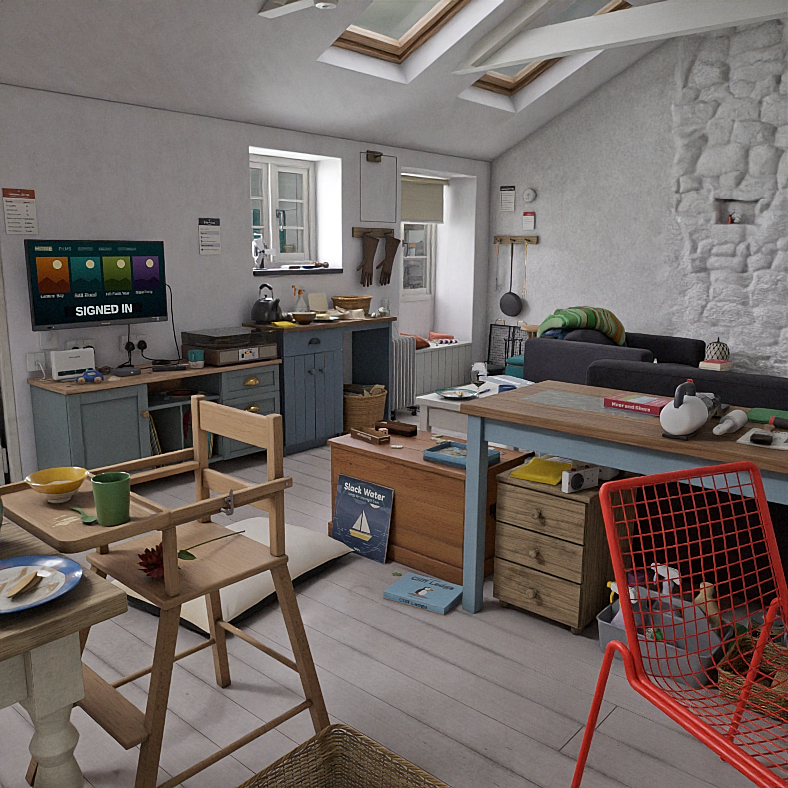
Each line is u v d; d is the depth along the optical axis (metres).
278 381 4.328
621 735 1.961
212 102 4.084
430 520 2.876
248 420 1.726
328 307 5.123
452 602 2.641
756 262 5.028
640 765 1.848
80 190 3.706
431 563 2.889
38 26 3.115
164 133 4.008
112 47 3.391
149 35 3.397
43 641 1.047
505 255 6.396
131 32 3.338
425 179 6.138
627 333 5.517
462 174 6.073
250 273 4.576
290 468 4.276
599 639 2.368
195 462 1.882
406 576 2.827
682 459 2.041
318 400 4.625
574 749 1.905
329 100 4.481
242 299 4.558
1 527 1.300
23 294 3.568
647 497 2.807
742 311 5.141
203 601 2.457
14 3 2.954
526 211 6.199
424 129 5.305
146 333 4.094
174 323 4.219
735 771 1.829
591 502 2.356
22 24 3.074
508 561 2.569
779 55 4.747
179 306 4.228
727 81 5.020
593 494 2.359
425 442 3.156
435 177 6.326
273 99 4.262
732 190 5.071
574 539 2.378
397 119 5.017
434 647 2.383
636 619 2.378
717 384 2.609
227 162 4.337
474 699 2.111
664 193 5.430
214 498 1.540
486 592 2.765
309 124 4.679
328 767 1.701
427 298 6.622
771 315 5.001
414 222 6.156
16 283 3.536
